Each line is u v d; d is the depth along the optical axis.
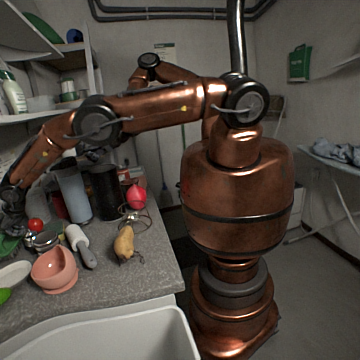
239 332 0.792
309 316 1.136
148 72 0.816
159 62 0.814
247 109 0.422
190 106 0.425
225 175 0.530
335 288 1.285
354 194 1.365
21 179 0.444
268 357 0.981
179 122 0.446
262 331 0.871
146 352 0.492
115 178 0.721
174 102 0.414
